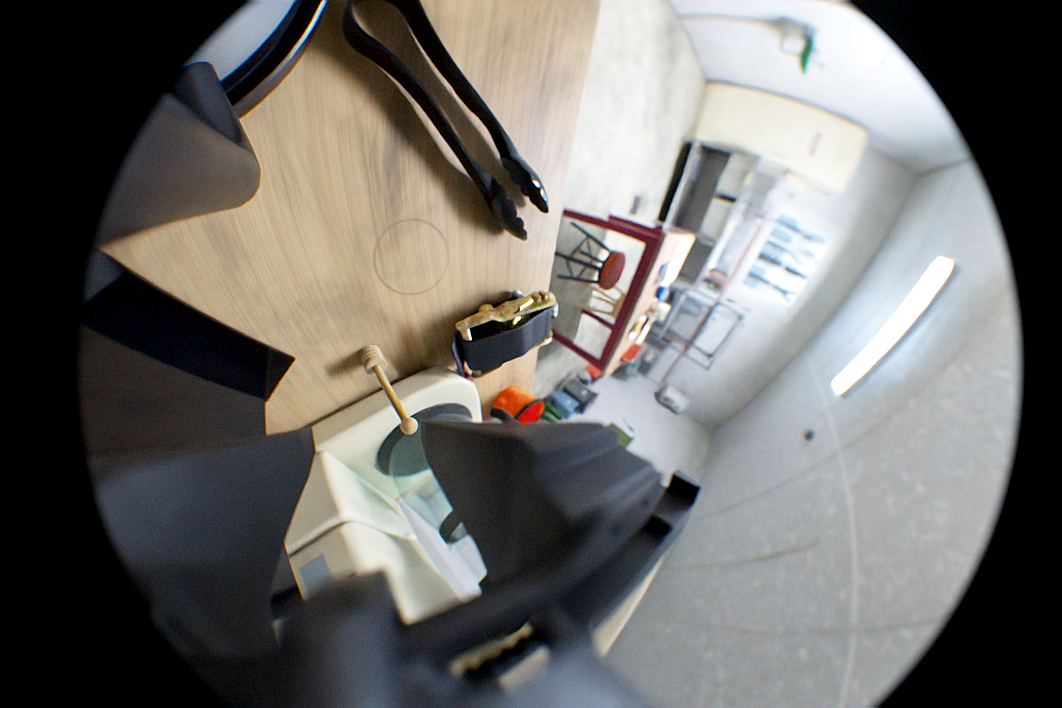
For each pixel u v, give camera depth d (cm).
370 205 12.5
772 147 135.1
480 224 20.2
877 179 89.4
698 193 237.9
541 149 19.1
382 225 14.0
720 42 78.2
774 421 207.1
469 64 9.9
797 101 96.3
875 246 120.4
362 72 6.5
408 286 18.6
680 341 352.5
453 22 6.9
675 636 109.3
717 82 133.2
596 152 124.3
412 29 6.0
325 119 7.1
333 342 15.8
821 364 169.9
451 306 23.5
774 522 119.2
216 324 7.8
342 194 10.7
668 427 366.4
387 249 15.4
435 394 23.9
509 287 28.4
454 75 9.1
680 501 6.1
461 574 131.6
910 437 50.5
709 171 214.9
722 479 236.8
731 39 69.9
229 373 8.8
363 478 21.5
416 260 17.8
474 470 5.5
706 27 68.8
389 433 21.5
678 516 5.4
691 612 119.1
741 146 154.4
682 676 73.9
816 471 110.9
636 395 412.1
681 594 145.8
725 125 152.2
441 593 17.5
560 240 155.6
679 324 341.7
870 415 85.5
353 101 7.5
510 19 8.4
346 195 10.9
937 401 39.7
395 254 16.1
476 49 9.2
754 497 161.0
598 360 181.0
